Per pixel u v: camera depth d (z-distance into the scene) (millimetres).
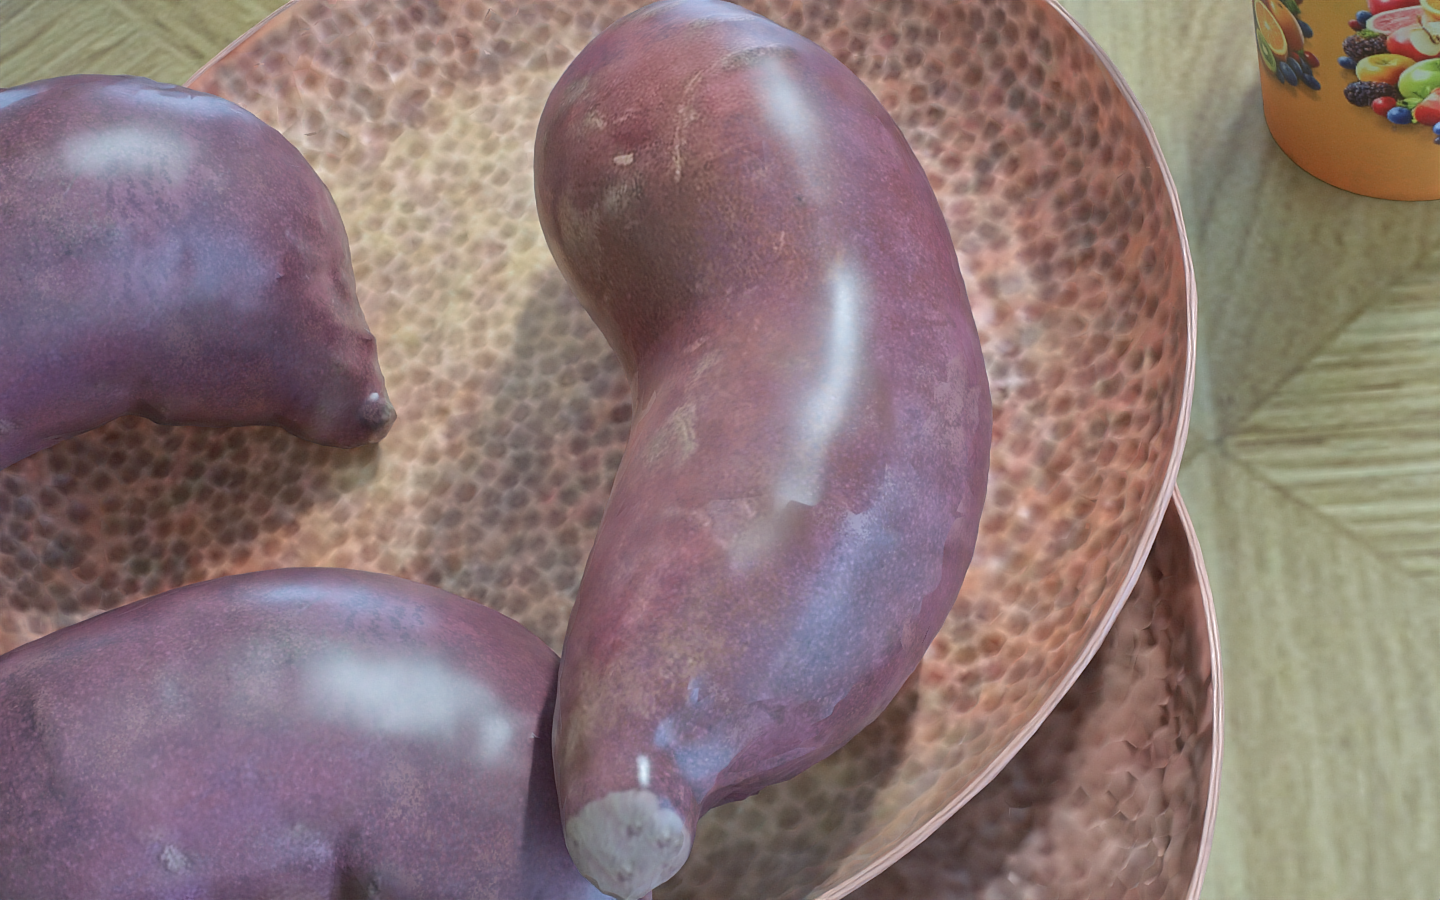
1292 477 419
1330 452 420
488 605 424
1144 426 392
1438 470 413
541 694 356
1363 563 403
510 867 339
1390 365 431
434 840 337
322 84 493
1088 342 412
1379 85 431
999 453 409
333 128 493
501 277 463
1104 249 417
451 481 440
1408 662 388
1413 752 377
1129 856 367
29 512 452
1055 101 432
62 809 326
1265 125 479
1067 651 371
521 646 364
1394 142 443
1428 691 384
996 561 398
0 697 337
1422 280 442
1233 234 461
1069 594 385
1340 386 430
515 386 448
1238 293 450
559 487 432
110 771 329
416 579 431
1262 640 398
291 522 447
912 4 457
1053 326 419
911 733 385
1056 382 413
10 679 340
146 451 465
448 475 441
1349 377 431
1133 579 363
